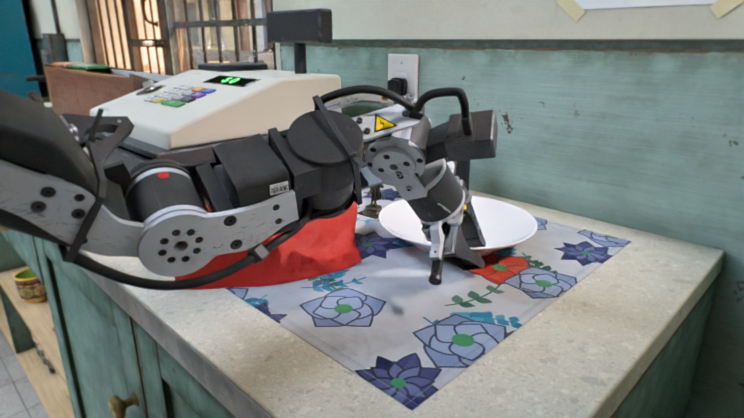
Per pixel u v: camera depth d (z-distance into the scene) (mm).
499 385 404
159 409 612
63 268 824
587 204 779
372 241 689
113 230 344
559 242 685
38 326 1404
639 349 451
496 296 542
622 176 733
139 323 551
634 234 715
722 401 706
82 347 897
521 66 805
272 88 866
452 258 565
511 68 818
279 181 391
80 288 769
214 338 468
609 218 760
